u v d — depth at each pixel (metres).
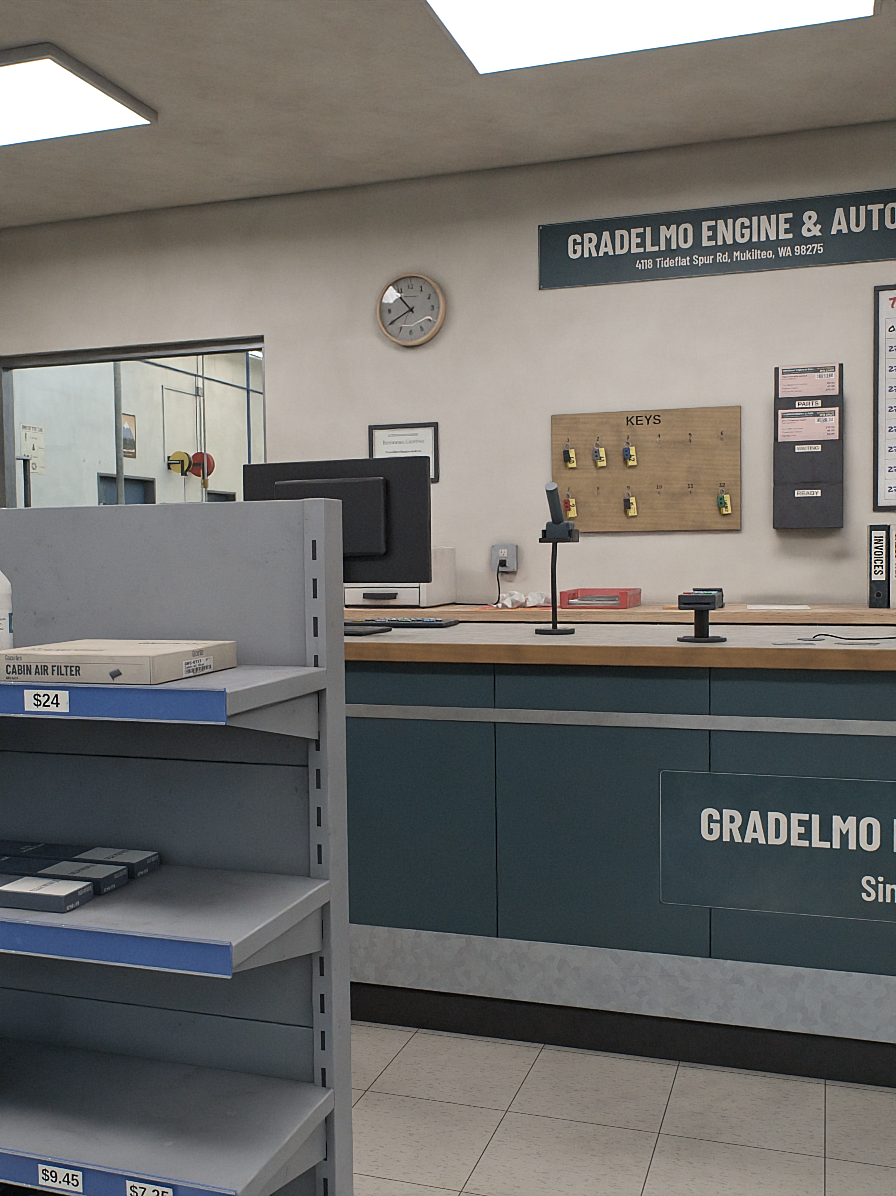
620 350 4.595
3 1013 1.697
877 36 3.543
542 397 4.704
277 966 1.550
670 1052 2.536
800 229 4.354
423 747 2.676
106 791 1.622
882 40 3.571
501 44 3.471
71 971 1.655
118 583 1.600
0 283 5.509
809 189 4.343
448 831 2.666
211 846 1.573
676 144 4.467
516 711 2.597
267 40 3.517
